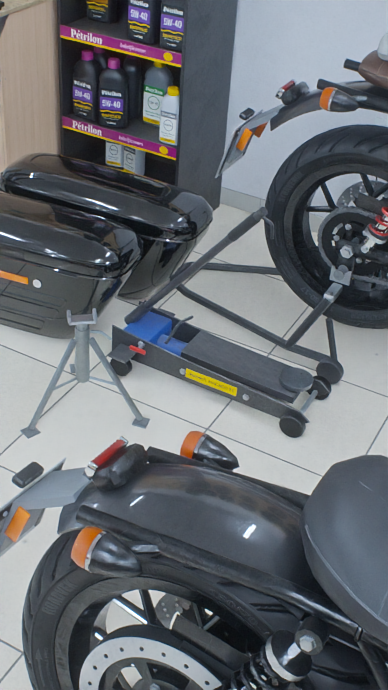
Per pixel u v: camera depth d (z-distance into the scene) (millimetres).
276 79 3147
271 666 1169
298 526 1285
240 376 2471
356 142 2442
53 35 3050
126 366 2568
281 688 1157
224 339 2620
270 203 2660
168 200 2736
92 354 2681
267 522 1269
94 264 2495
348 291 2731
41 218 2579
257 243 3283
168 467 1378
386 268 2664
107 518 1287
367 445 2432
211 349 2554
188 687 1347
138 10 2863
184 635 1319
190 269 2433
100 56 3149
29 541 2088
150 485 1330
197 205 2764
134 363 2659
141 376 2611
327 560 1099
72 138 3293
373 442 2446
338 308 2739
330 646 1256
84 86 3123
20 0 2879
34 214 2593
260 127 2700
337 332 2855
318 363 2621
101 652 1391
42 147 3211
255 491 1326
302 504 1365
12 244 2548
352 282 2746
